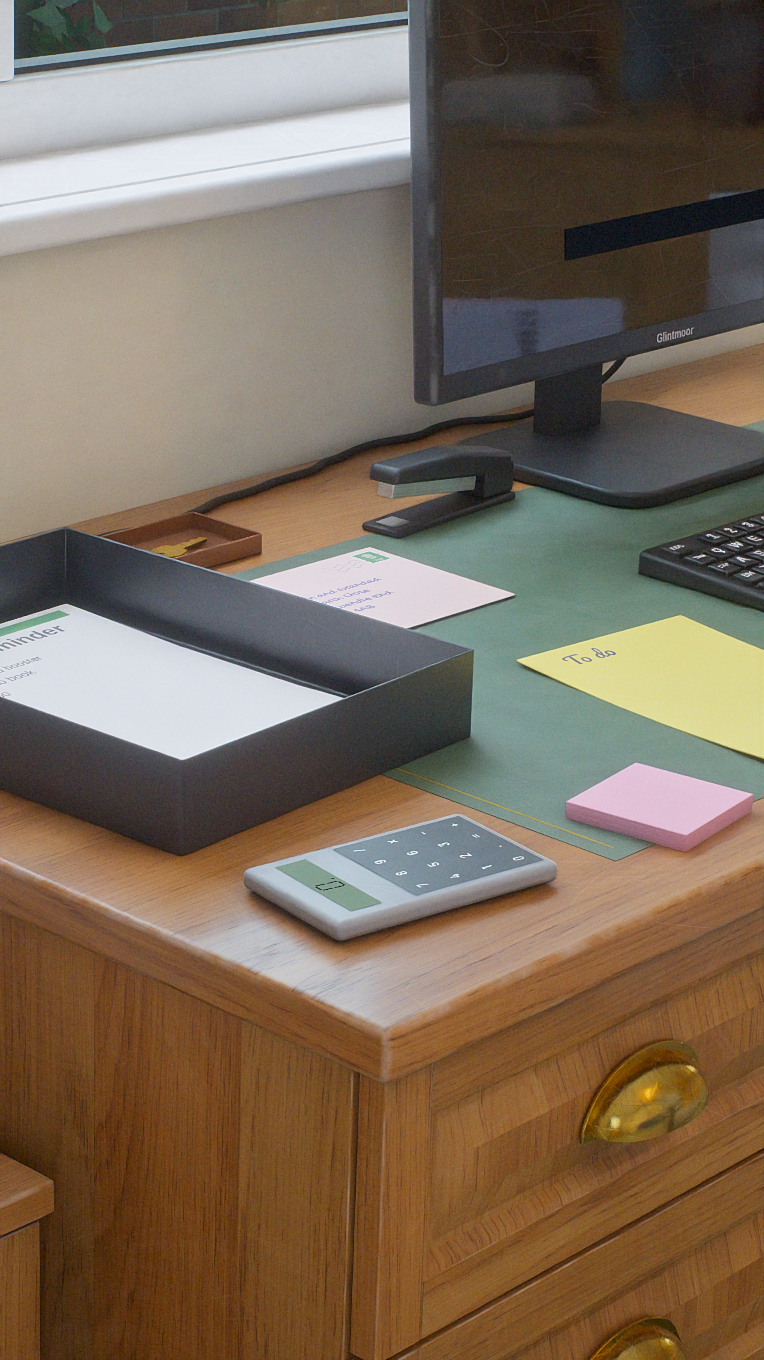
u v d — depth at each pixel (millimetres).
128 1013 1669
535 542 2241
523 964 1584
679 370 2716
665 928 1662
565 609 2105
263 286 2366
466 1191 1628
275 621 1955
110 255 2243
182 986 1603
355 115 2523
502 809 1773
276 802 1747
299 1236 1617
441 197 2166
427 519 2265
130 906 1633
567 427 2468
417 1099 1573
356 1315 1605
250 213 2336
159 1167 1681
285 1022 1556
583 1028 1666
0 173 2254
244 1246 1649
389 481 2229
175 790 1685
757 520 2241
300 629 1943
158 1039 1657
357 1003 1536
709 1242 1832
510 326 2245
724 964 1752
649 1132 1693
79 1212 1738
